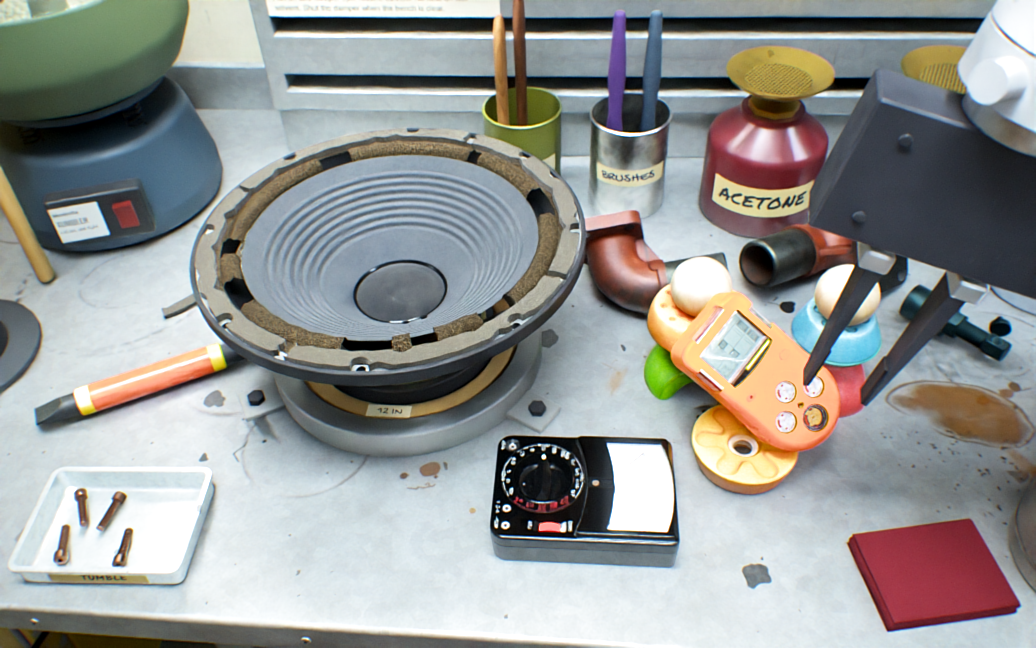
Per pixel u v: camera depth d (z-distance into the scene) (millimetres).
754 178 855
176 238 941
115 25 787
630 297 801
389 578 639
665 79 976
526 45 928
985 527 650
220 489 702
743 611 610
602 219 801
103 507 692
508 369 748
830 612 607
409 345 617
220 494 698
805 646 590
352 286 759
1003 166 425
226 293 669
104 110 856
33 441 745
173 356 813
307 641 624
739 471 669
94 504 695
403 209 792
